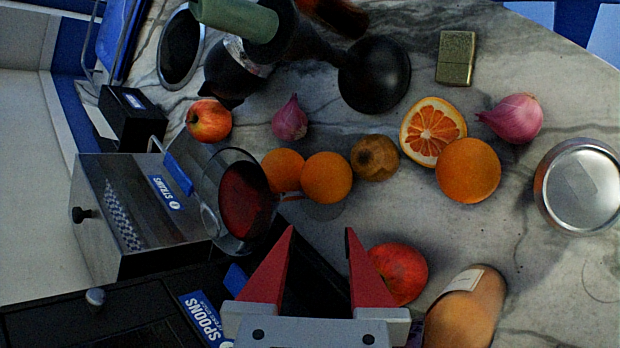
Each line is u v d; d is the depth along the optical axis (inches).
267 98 19.36
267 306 7.38
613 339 9.23
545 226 11.03
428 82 13.63
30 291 15.44
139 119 24.24
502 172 12.00
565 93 10.30
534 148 11.19
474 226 12.77
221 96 18.18
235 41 16.29
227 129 20.48
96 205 16.08
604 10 31.11
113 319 11.89
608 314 9.43
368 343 5.96
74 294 11.78
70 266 18.35
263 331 6.23
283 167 16.01
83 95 35.12
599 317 9.65
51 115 29.44
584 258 10.11
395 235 14.95
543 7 36.07
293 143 18.32
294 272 18.01
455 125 12.87
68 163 25.24
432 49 13.39
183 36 27.98
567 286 10.48
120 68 30.06
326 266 16.85
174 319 13.42
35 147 25.05
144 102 27.30
